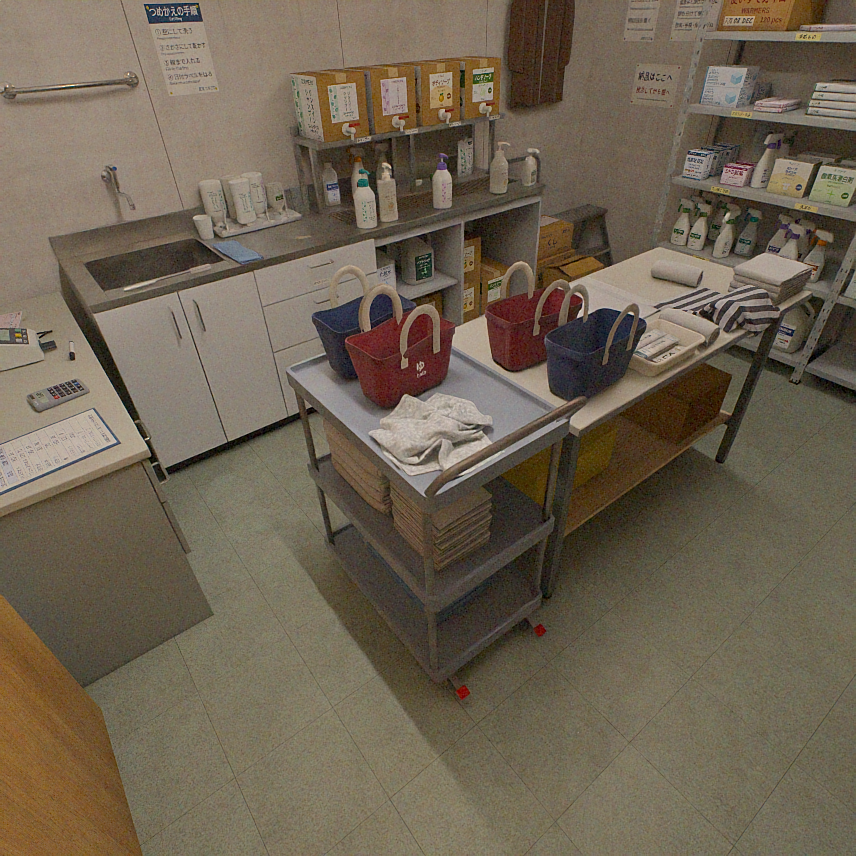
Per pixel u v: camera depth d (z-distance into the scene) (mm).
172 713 1618
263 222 2528
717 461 2415
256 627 1836
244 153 2506
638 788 1430
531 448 1245
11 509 1291
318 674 1700
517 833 1360
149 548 1590
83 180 2189
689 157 2884
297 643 1786
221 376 2321
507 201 2867
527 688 1647
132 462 1420
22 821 855
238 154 2492
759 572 1952
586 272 3312
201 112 2326
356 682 1676
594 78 3524
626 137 3511
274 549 2100
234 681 1690
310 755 1516
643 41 3196
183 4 2116
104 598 1578
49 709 1208
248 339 2316
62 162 2122
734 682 1643
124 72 2107
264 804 1426
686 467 2398
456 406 1279
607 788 1432
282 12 2332
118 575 1569
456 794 1431
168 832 1383
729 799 1404
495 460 1182
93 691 1678
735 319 1695
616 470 2047
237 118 2420
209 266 2108
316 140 2473
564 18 3142
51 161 2101
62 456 1406
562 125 3610
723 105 2679
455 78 2668
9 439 1477
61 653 1577
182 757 1522
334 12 2455
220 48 2259
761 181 2728
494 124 3021
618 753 1498
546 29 3096
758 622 1797
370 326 1370
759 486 2293
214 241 2377
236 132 2444
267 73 2408
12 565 1366
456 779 1459
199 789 1458
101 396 1632
